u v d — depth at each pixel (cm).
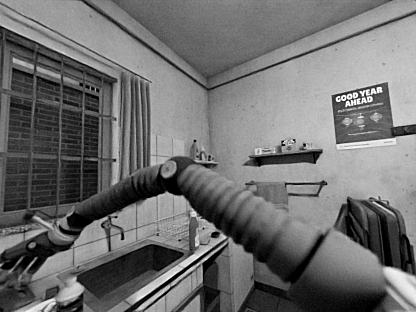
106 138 127.6
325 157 157.0
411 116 128.2
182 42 171.9
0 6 81.7
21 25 87.2
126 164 120.1
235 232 28.7
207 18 146.6
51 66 103.7
